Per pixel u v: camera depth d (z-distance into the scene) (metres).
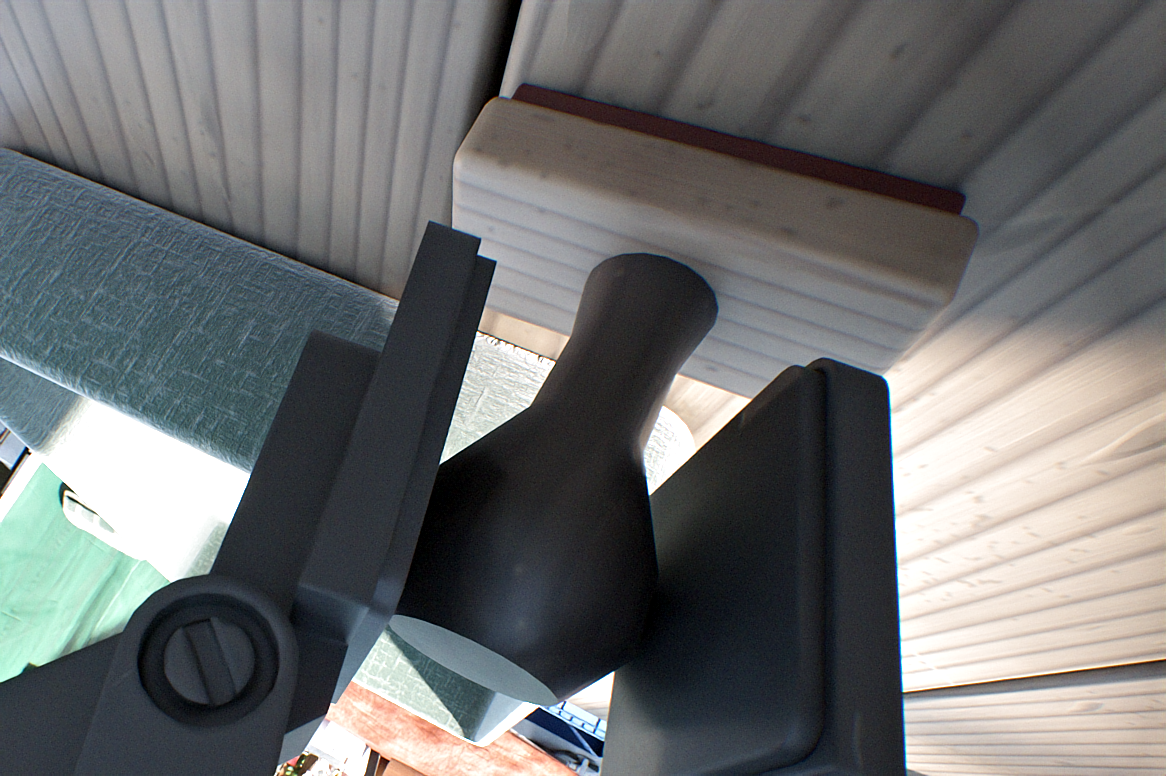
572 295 0.099
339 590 0.051
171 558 0.353
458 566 0.073
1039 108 0.070
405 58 0.099
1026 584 0.130
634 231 0.085
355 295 0.145
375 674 0.356
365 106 0.109
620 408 0.082
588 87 0.090
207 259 0.150
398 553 0.054
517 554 0.070
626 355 0.084
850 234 0.077
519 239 0.094
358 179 0.124
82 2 0.119
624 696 0.081
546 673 0.073
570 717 2.763
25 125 0.159
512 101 0.090
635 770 0.073
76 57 0.132
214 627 0.052
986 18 0.066
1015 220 0.080
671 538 0.083
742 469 0.073
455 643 0.078
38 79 0.143
